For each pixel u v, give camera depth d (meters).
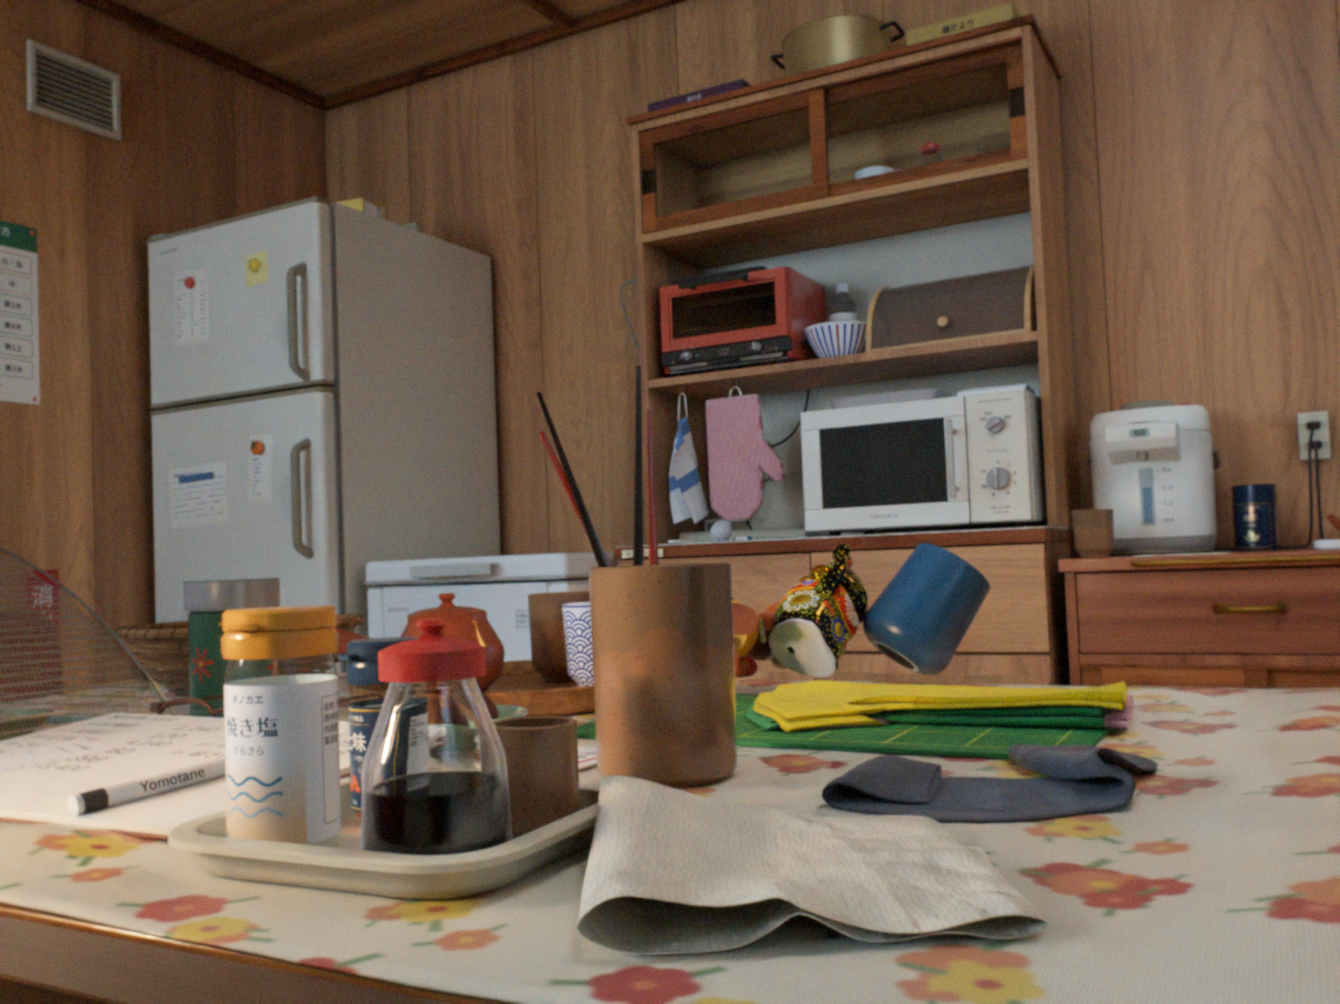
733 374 2.498
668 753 0.608
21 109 2.678
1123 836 0.475
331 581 2.598
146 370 2.936
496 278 3.214
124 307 2.890
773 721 0.787
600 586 0.628
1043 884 0.412
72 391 2.752
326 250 2.641
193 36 3.086
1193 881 0.401
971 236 2.553
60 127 2.763
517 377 3.172
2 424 2.597
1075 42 2.470
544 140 3.143
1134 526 2.154
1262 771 0.575
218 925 0.401
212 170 3.156
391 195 3.409
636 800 0.464
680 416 2.735
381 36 3.128
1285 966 0.303
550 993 0.324
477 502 3.086
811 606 0.978
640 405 0.663
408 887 0.418
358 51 3.212
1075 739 0.697
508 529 3.178
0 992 0.540
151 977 0.395
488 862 0.413
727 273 2.567
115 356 2.860
